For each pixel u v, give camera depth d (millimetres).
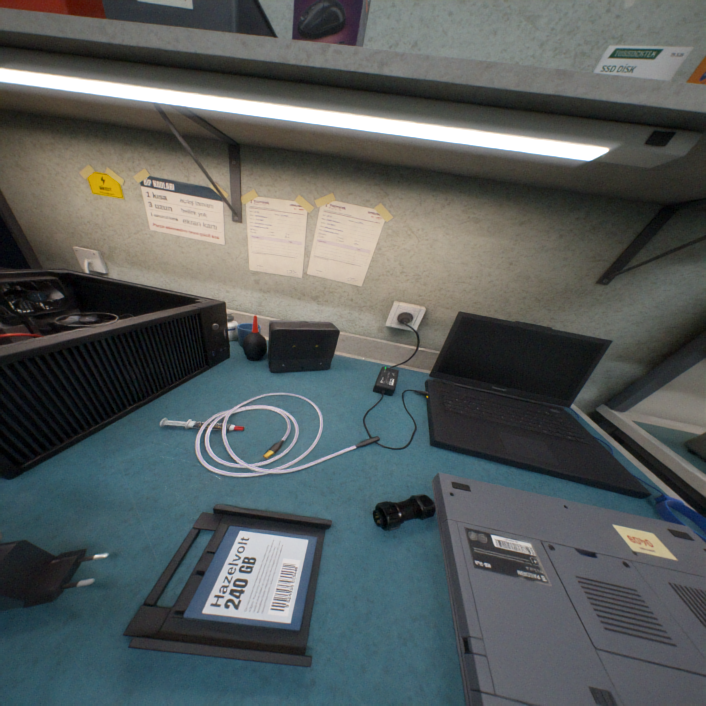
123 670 163
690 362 521
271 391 478
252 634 184
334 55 226
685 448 512
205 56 244
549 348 538
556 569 241
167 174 538
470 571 228
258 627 187
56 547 215
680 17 318
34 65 290
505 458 384
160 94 292
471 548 247
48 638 170
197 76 269
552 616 207
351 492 308
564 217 457
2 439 253
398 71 225
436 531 280
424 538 271
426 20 356
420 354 664
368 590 222
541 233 478
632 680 180
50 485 260
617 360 596
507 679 171
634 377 614
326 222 535
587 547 267
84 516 239
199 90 276
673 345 553
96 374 304
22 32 257
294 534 245
